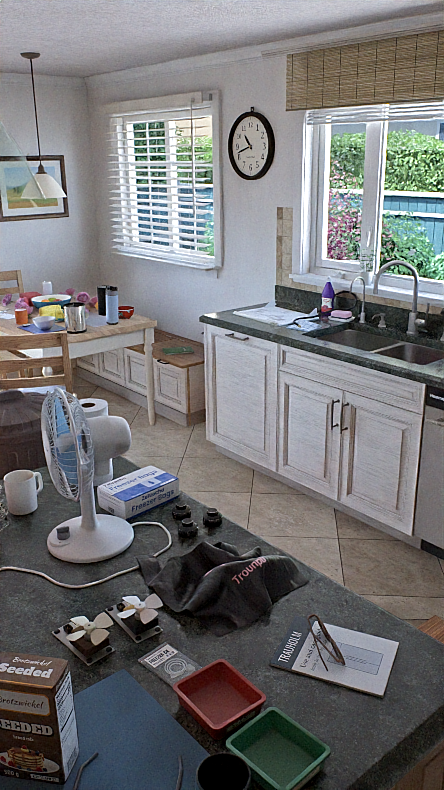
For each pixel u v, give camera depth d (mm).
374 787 1028
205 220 4702
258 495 3821
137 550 1635
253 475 4064
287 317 3924
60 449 1559
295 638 1321
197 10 3056
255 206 4404
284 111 4033
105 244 5949
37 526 1746
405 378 2983
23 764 1016
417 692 1191
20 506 1787
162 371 4889
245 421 3973
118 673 1240
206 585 1398
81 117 5649
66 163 5666
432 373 2920
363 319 3808
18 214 5503
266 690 1200
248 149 4312
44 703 966
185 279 5164
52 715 971
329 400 3425
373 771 1045
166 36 3709
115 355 5349
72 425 1461
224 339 3969
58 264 5847
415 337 3512
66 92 5514
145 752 1073
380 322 3713
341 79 3650
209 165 4751
